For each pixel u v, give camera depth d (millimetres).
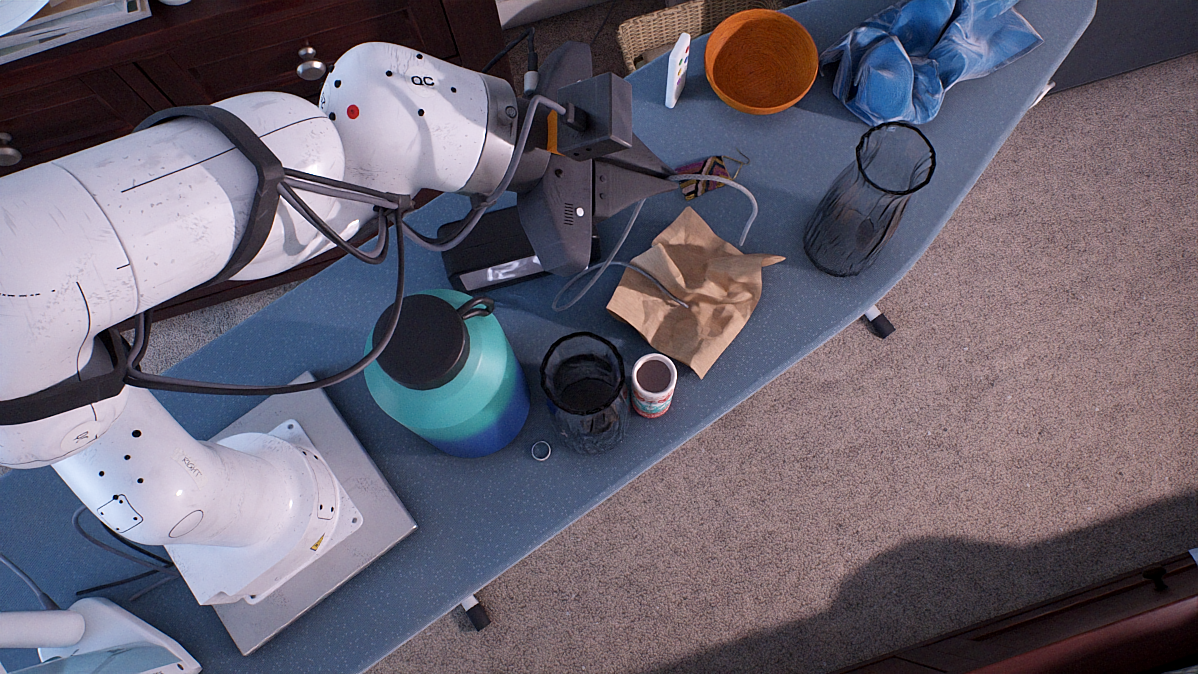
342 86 515
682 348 921
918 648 1463
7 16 867
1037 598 1598
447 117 531
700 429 917
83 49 910
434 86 529
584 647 1588
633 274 937
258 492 740
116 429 621
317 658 859
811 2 1041
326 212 495
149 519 612
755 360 930
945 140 991
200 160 433
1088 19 1031
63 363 421
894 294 1749
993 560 1616
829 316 941
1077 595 1487
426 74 529
